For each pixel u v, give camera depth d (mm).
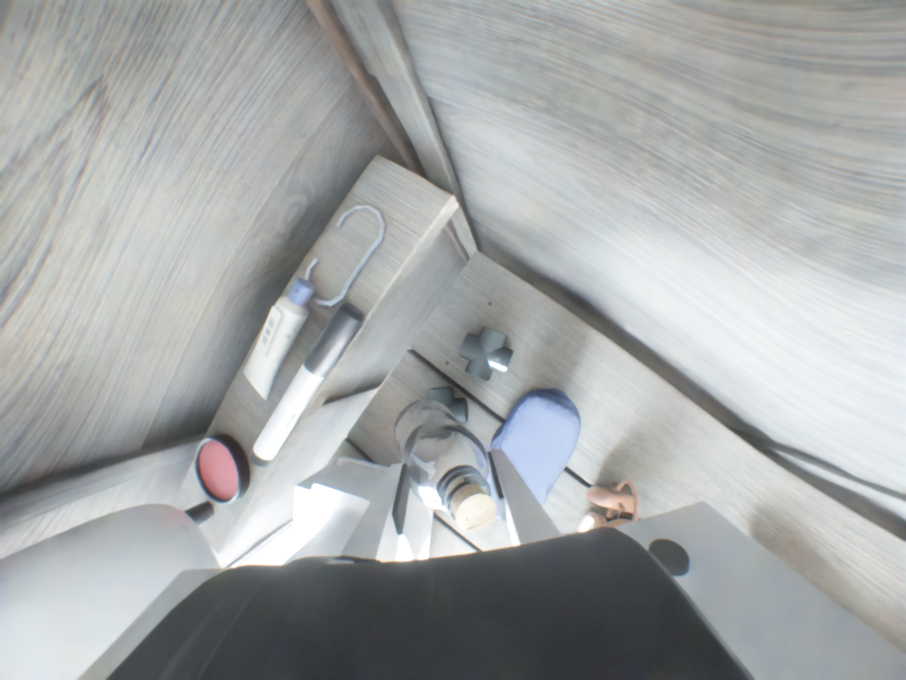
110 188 99
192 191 127
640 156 96
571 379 312
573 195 160
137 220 113
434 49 110
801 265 84
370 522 89
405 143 225
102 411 144
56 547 111
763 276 99
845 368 118
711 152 75
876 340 91
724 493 262
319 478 321
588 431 303
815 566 241
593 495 265
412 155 242
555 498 305
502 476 104
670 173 93
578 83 86
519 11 75
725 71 58
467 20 88
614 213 148
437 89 136
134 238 116
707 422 273
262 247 190
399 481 114
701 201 93
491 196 232
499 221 269
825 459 227
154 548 125
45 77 79
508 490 95
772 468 253
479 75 111
